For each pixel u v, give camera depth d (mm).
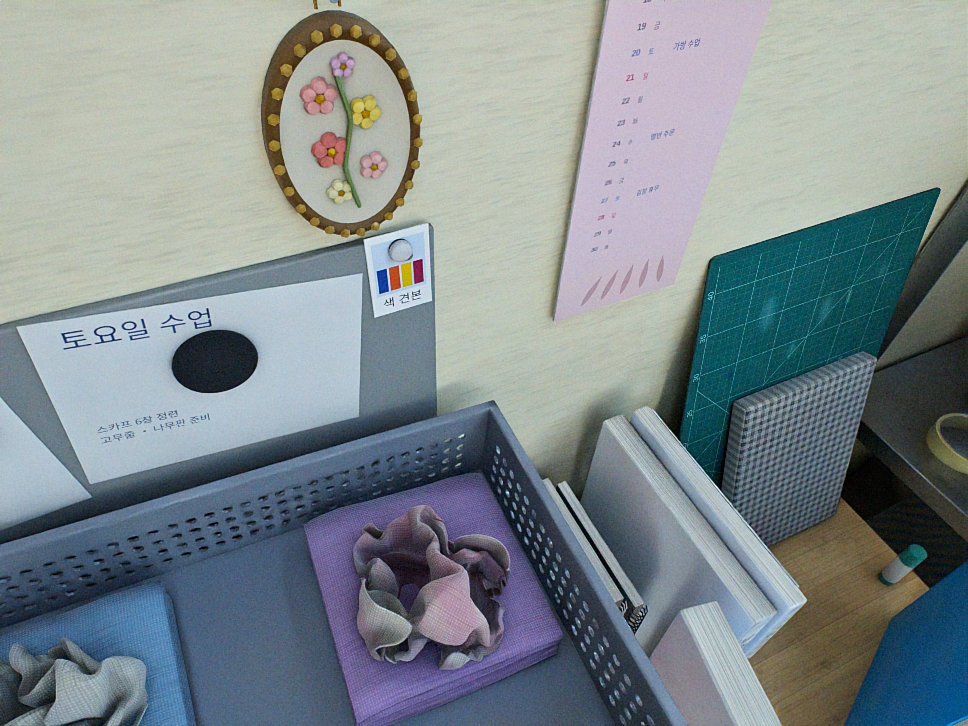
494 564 463
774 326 697
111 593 496
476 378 576
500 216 456
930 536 1127
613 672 447
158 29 293
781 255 640
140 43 294
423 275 450
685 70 426
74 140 309
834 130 553
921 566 1087
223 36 305
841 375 766
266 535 532
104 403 409
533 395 636
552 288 535
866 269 713
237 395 453
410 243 426
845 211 650
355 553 469
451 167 410
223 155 343
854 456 1300
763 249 624
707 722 515
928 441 898
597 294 551
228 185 355
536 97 402
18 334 355
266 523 521
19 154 304
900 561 823
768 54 461
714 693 495
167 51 300
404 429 517
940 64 553
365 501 523
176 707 413
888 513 1155
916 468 872
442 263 463
